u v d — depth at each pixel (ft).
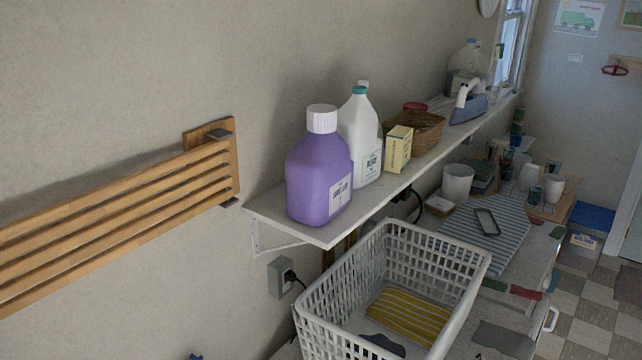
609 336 8.827
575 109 10.555
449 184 7.215
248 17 3.369
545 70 10.645
